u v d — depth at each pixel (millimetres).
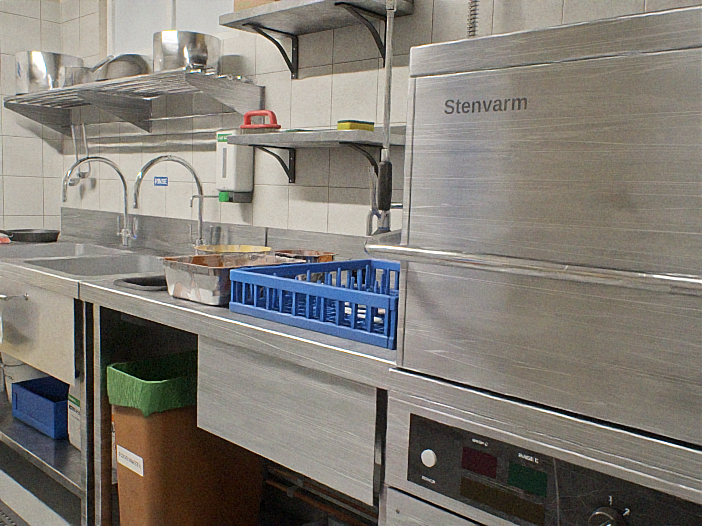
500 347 1005
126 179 3063
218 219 2718
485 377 1026
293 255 1997
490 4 1829
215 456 2020
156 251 2940
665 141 831
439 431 1073
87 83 2715
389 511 1163
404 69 2040
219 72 2492
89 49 3366
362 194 2184
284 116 2416
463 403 1041
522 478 976
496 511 1010
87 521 2121
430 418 1087
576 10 1668
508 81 972
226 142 2499
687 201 818
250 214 2578
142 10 3126
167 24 2957
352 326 1342
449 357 1069
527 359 976
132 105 2953
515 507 987
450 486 1065
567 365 935
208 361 1591
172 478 1919
